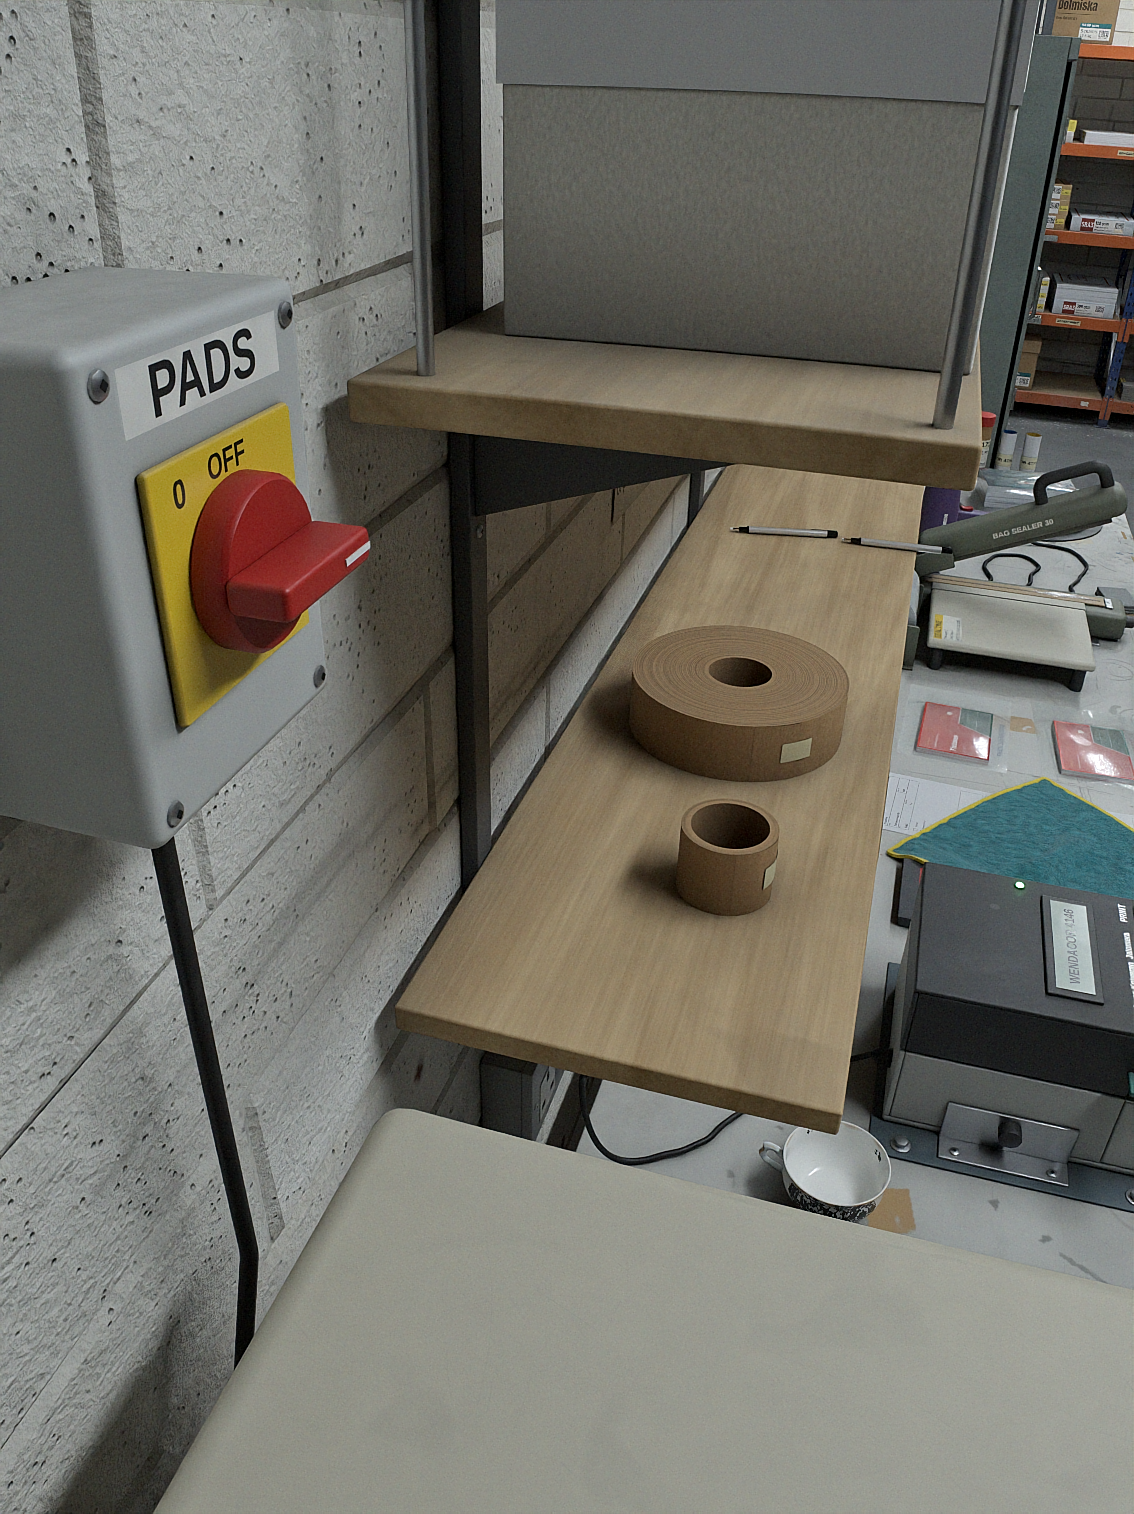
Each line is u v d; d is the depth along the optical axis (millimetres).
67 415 242
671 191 498
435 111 538
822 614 1121
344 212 474
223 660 309
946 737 1735
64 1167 400
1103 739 1739
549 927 719
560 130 497
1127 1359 367
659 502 1200
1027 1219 1024
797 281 503
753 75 466
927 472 423
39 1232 391
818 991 674
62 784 299
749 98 471
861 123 465
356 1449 340
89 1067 407
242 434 298
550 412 455
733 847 770
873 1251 403
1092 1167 1070
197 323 277
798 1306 384
